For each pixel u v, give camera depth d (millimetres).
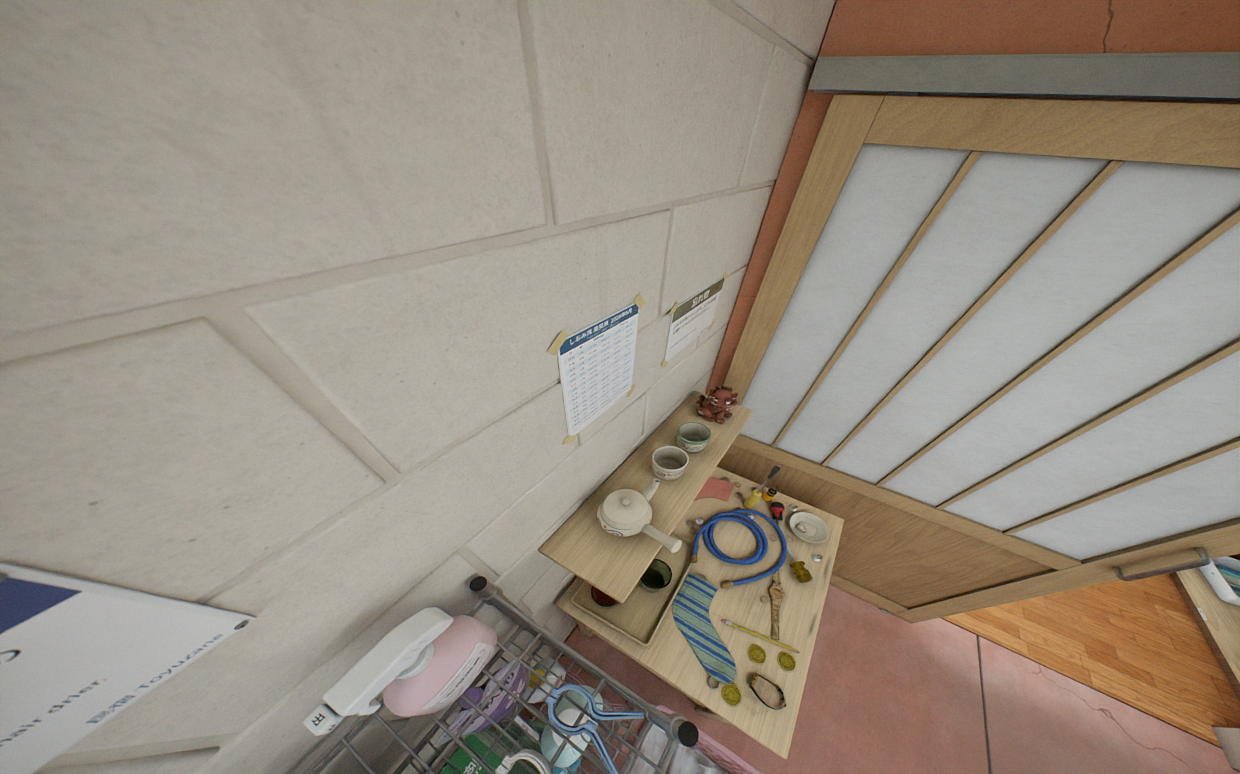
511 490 437
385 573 323
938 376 759
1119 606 1546
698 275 596
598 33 233
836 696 1242
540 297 311
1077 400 666
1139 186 472
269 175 145
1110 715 1241
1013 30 454
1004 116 481
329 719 247
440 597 425
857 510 1160
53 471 137
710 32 321
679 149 371
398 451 268
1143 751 1170
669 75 305
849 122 557
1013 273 585
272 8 126
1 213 105
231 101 129
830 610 1468
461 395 292
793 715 726
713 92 371
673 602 886
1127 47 424
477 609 483
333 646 315
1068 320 597
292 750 340
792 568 974
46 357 124
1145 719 1237
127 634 180
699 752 1091
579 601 873
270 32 128
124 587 173
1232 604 1506
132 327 139
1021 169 512
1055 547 897
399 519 304
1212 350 539
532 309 311
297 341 182
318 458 220
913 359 761
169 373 150
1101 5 415
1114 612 1524
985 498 901
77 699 177
